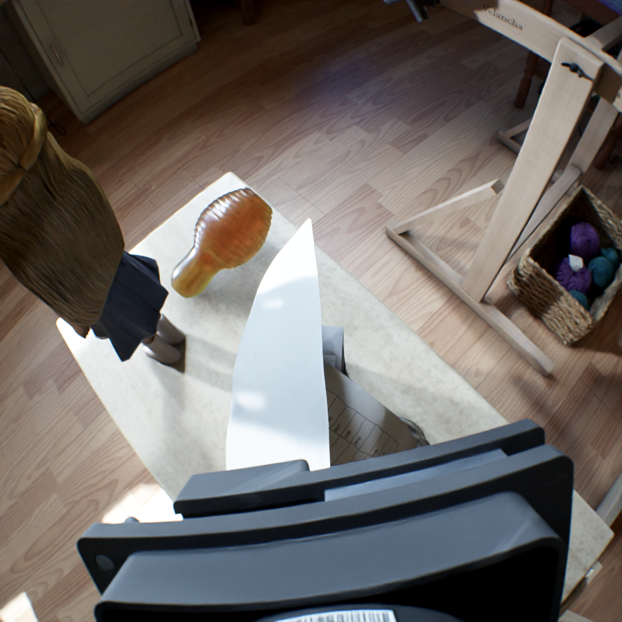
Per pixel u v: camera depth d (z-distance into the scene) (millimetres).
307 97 1328
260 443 239
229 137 1284
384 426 312
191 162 1258
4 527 893
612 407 906
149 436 396
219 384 410
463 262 1072
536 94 1301
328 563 65
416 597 60
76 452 966
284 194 1182
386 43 1433
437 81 1331
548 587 59
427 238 1102
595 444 881
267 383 246
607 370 941
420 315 1031
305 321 229
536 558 66
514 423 96
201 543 75
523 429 91
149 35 1269
